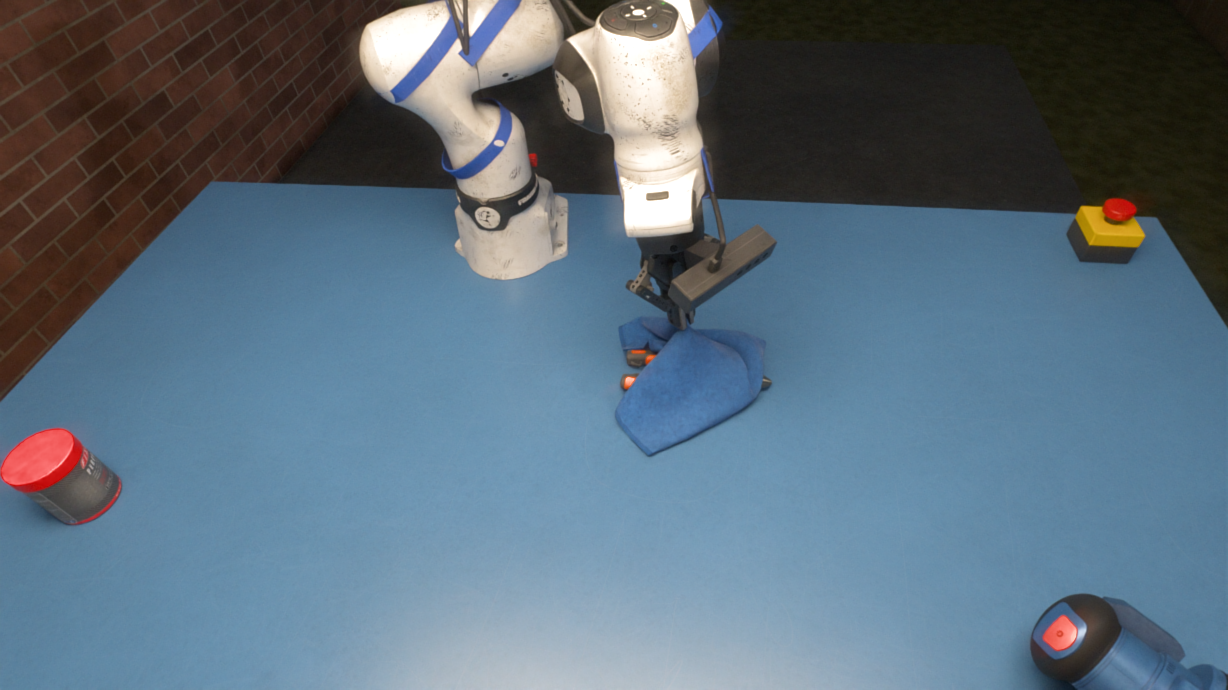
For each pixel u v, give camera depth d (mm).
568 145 2829
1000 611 650
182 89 2246
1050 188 2432
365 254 1096
